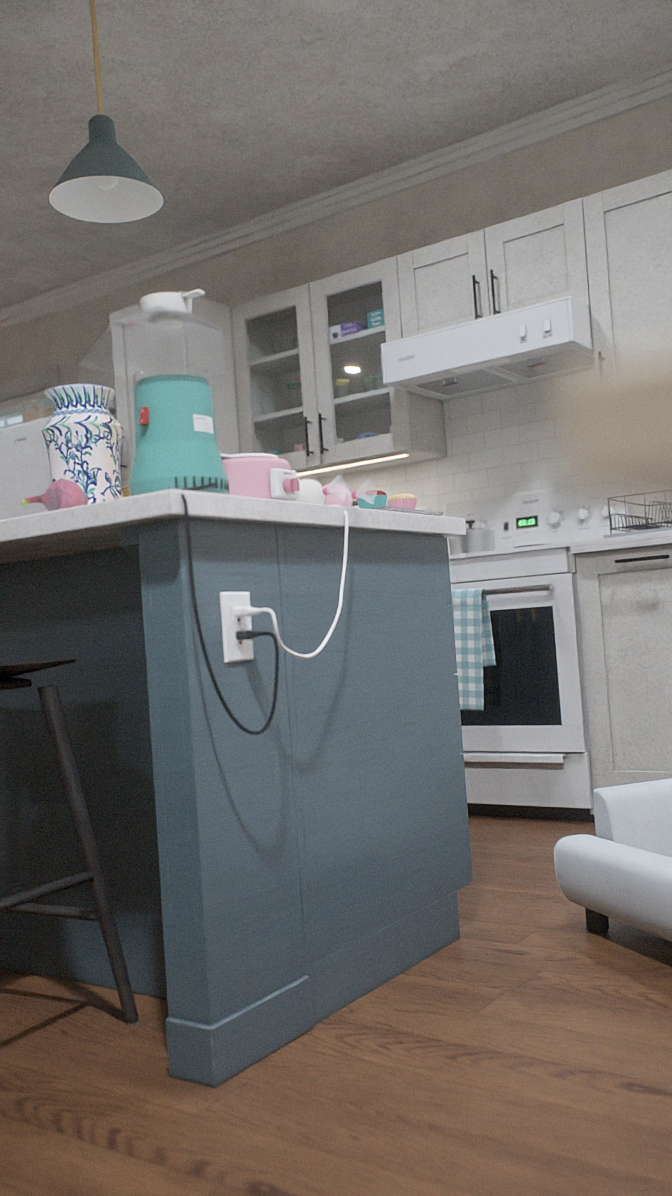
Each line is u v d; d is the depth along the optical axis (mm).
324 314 4327
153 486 1674
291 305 4427
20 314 5831
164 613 1660
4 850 2288
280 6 3245
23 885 2254
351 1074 1621
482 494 4263
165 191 4492
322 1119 1481
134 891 2062
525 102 3949
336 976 1894
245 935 1700
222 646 1704
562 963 2065
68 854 2171
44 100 3698
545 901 2517
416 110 3946
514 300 3850
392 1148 1386
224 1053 1629
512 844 3171
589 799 3371
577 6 3363
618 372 240
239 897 1694
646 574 3282
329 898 1893
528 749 3477
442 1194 1269
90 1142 1466
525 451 4151
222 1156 1398
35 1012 2003
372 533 2100
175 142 4063
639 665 3300
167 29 3324
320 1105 1524
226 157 4217
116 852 2090
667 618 3247
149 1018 1924
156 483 1671
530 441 4139
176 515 1614
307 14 3295
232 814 1695
